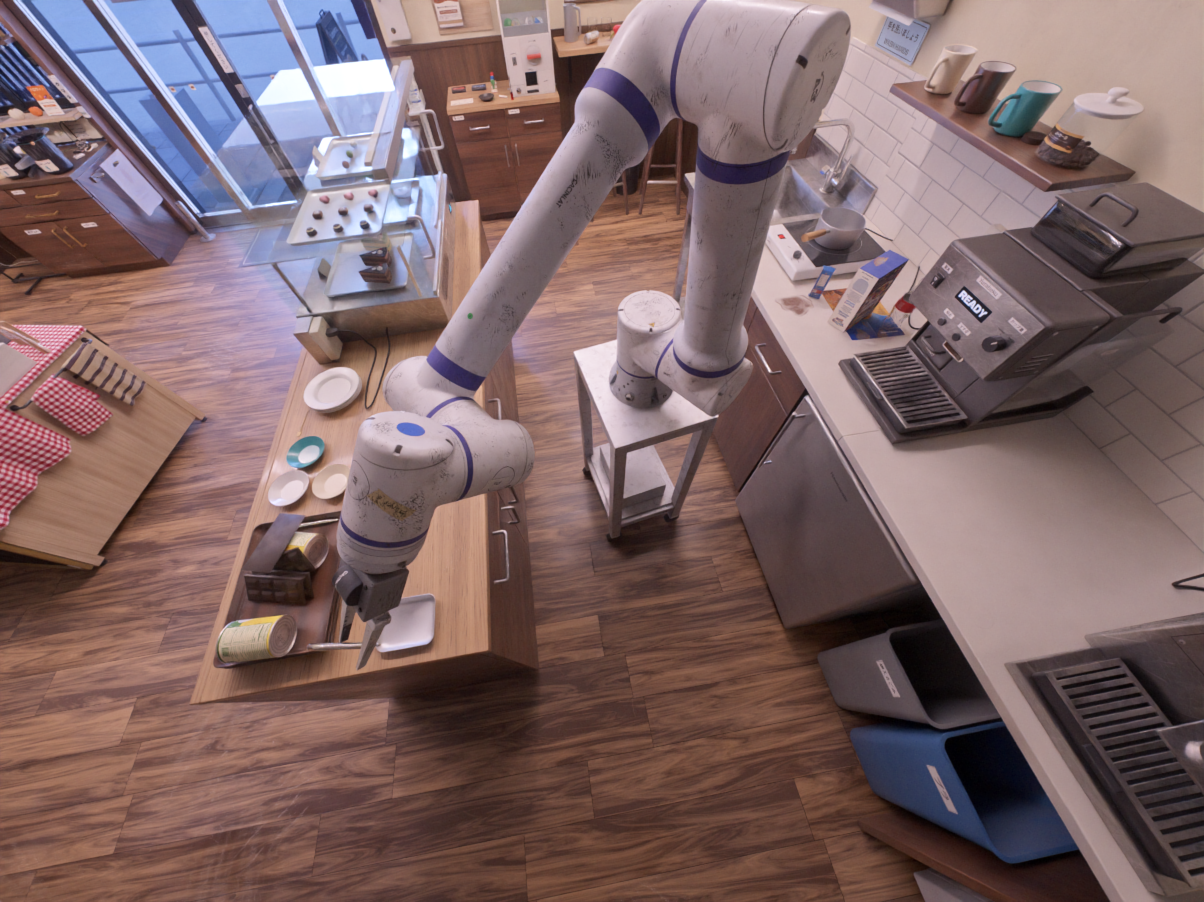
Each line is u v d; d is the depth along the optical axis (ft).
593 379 4.150
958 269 2.850
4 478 5.076
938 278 2.974
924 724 4.074
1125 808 2.076
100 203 9.125
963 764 4.336
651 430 3.779
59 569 6.230
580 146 1.678
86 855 4.438
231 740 4.945
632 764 4.646
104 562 6.233
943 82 3.682
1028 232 2.857
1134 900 2.004
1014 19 3.481
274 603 2.894
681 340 2.877
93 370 5.872
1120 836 2.089
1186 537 2.928
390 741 4.867
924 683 4.696
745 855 4.204
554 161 1.728
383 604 1.679
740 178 1.687
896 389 3.632
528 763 4.694
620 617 5.495
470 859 4.282
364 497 1.403
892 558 3.188
